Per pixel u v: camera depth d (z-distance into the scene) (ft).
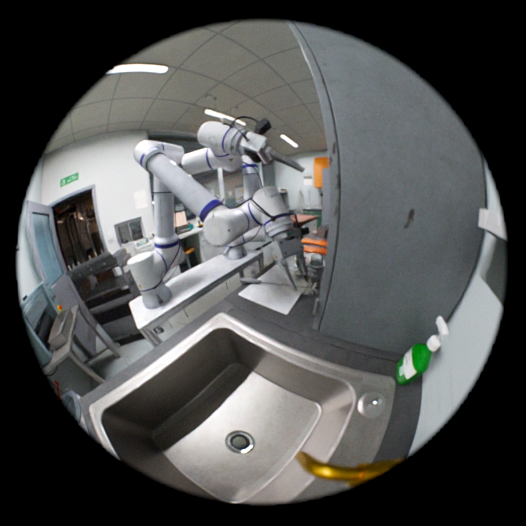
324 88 0.350
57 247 1.669
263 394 1.129
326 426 0.536
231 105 4.182
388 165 0.422
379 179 0.487
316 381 0.829
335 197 0.676
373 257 0.665
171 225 2.201
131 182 4.548
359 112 0.349
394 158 0.382
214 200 1.262
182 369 0.946
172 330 4.415
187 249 6.876
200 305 5.814
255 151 0.991
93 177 2.649
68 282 2.270
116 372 2.141
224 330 1.286
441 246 0.362
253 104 4.302
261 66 1.645
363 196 0.578
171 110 3.240
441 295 0.402
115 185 3.866
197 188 1.221
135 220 5.491
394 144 0.341
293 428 0.722
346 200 0.643
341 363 0.807
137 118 2.563
